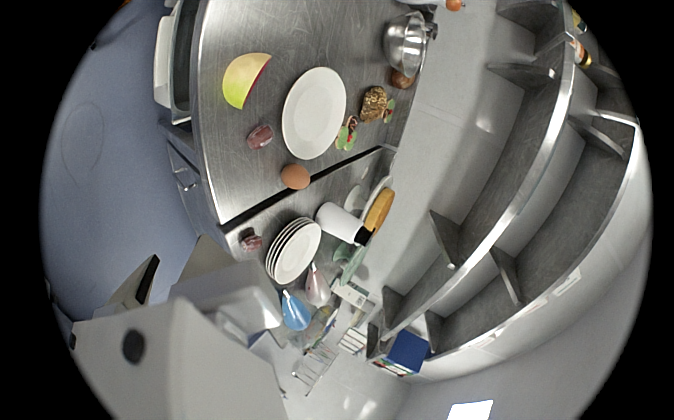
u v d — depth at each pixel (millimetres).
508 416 392
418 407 1469
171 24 99
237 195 250
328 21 193
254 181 268
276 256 359
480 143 539
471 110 500
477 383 1005
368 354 1314
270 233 366
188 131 696
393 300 1107
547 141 223
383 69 416
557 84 144
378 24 281
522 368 653
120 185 434
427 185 739
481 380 990
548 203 449
